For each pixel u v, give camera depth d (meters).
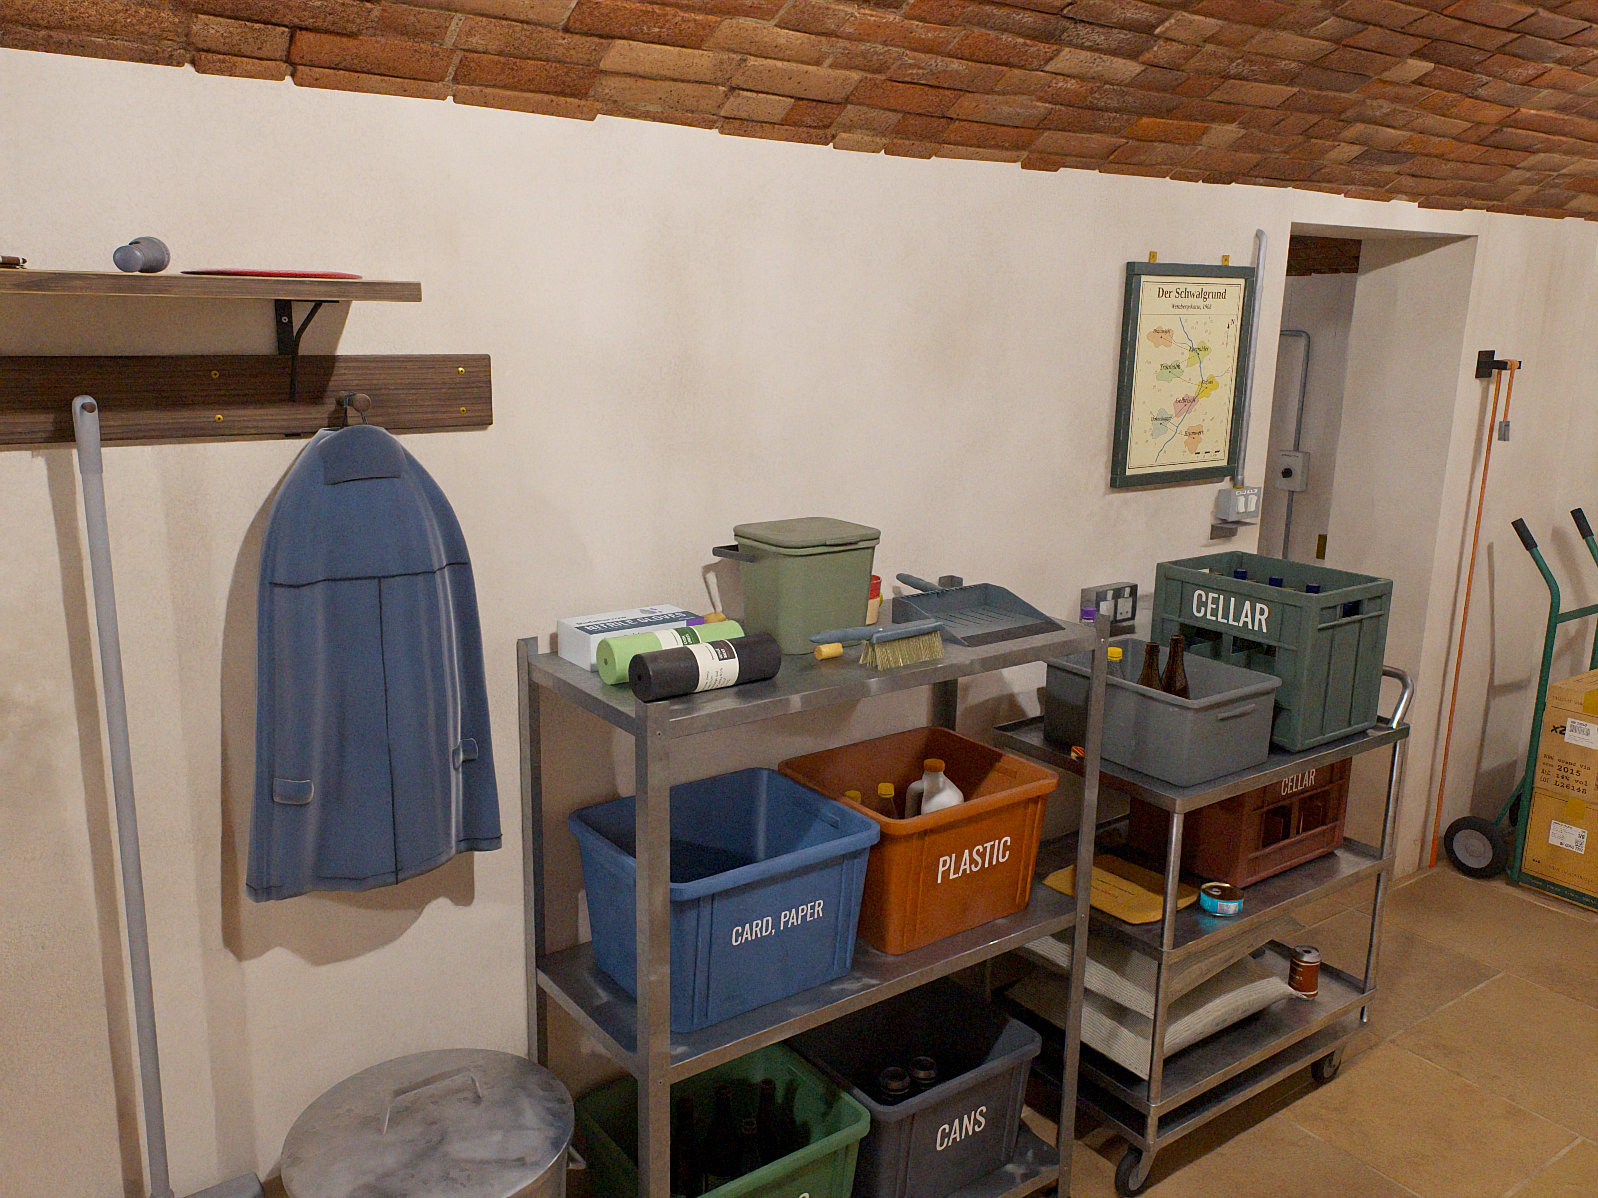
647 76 2.019
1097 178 2.762
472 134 1.952
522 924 2.265
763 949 2.105
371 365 1.908
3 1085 1.820
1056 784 2.436
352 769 1.906
